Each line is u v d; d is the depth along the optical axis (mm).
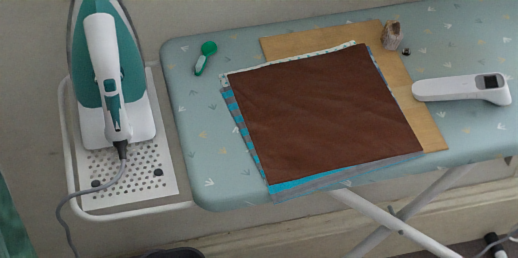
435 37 1321
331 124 1177
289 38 1313
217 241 1828
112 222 1697
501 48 1304
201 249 1828
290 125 1176
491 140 1169
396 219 1540
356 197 1446
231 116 1197
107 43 1021
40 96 1385
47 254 1725
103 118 1179
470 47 1305
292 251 1913
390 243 1994
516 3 1381
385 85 1234
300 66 1261
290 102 1207
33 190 1561
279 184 1108
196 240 1814
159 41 1357
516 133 1178
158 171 1149
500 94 1182
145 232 1752
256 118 1189
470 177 1899
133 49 1133
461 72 1265
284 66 1261
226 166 1132
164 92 1449
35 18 1261
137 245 1780
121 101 1074
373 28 1331
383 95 1219
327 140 1156
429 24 1343
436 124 1189
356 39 1312
